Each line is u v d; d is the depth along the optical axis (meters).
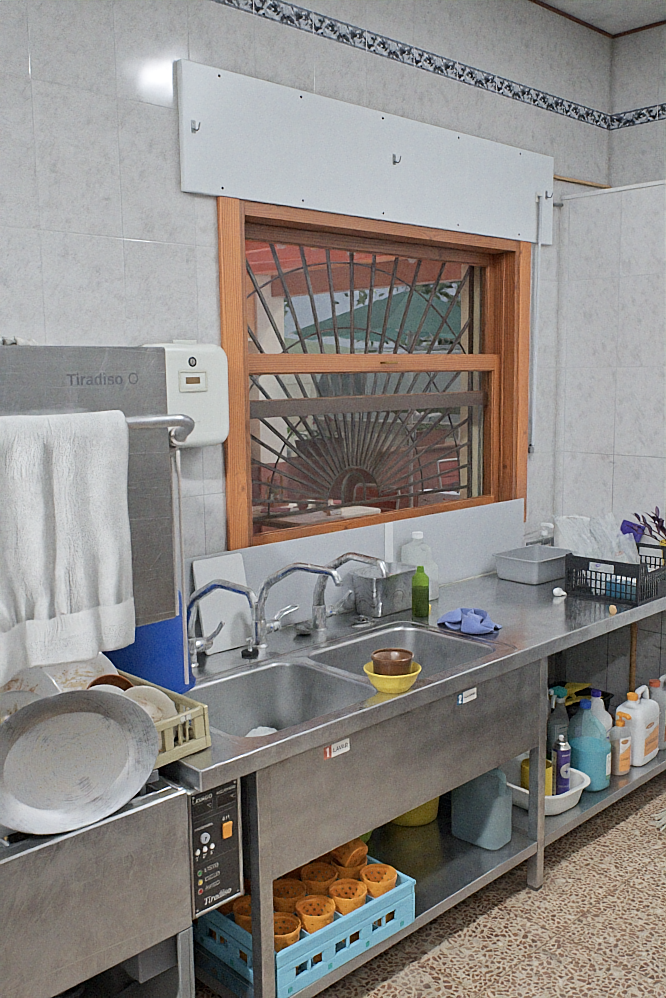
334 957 2.427
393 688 2.508
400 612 3.346
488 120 3.731
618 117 4.324
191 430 1.890
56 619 1.680
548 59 3.972
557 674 4.332
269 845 2.227
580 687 4.150
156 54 2.661
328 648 2.957
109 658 2.498
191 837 2.072
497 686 2.834
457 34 3.552
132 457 1.848
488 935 2.872
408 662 2.514
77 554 1.683
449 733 2.688
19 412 1.676
